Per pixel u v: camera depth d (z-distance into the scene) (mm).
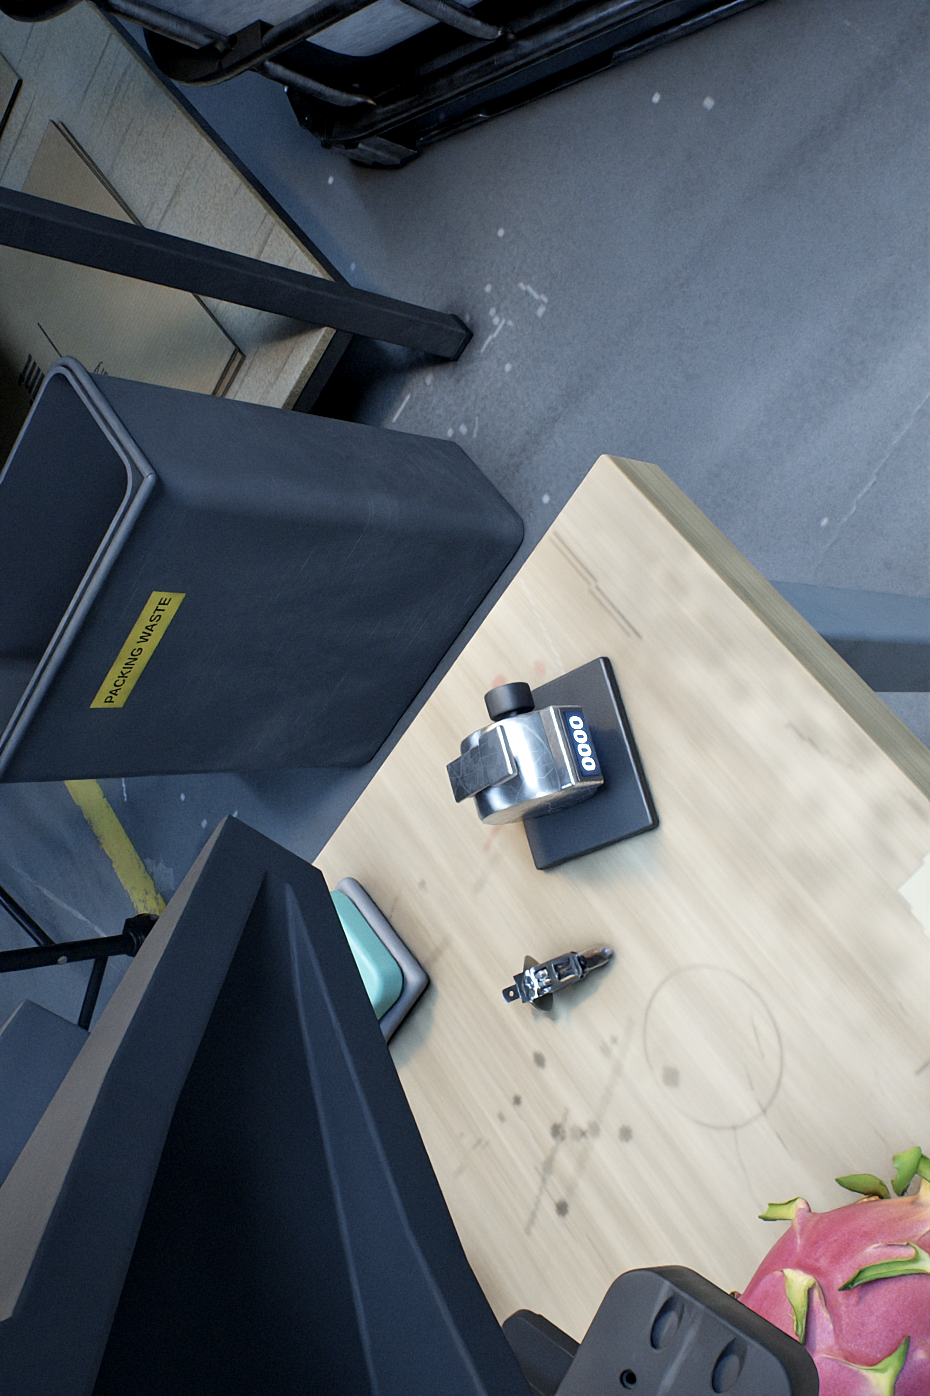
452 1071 642
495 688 571
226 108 2088
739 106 1508
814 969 520
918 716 1380
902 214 1387
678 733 559
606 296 1627
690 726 555
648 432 1590
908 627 739
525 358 1709
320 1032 113
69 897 2385
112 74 1902
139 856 2250
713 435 1533
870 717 521
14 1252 77
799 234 1462
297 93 1815
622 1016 579
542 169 1689
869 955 506
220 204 1750
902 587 1390
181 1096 102
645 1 1448
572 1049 596
